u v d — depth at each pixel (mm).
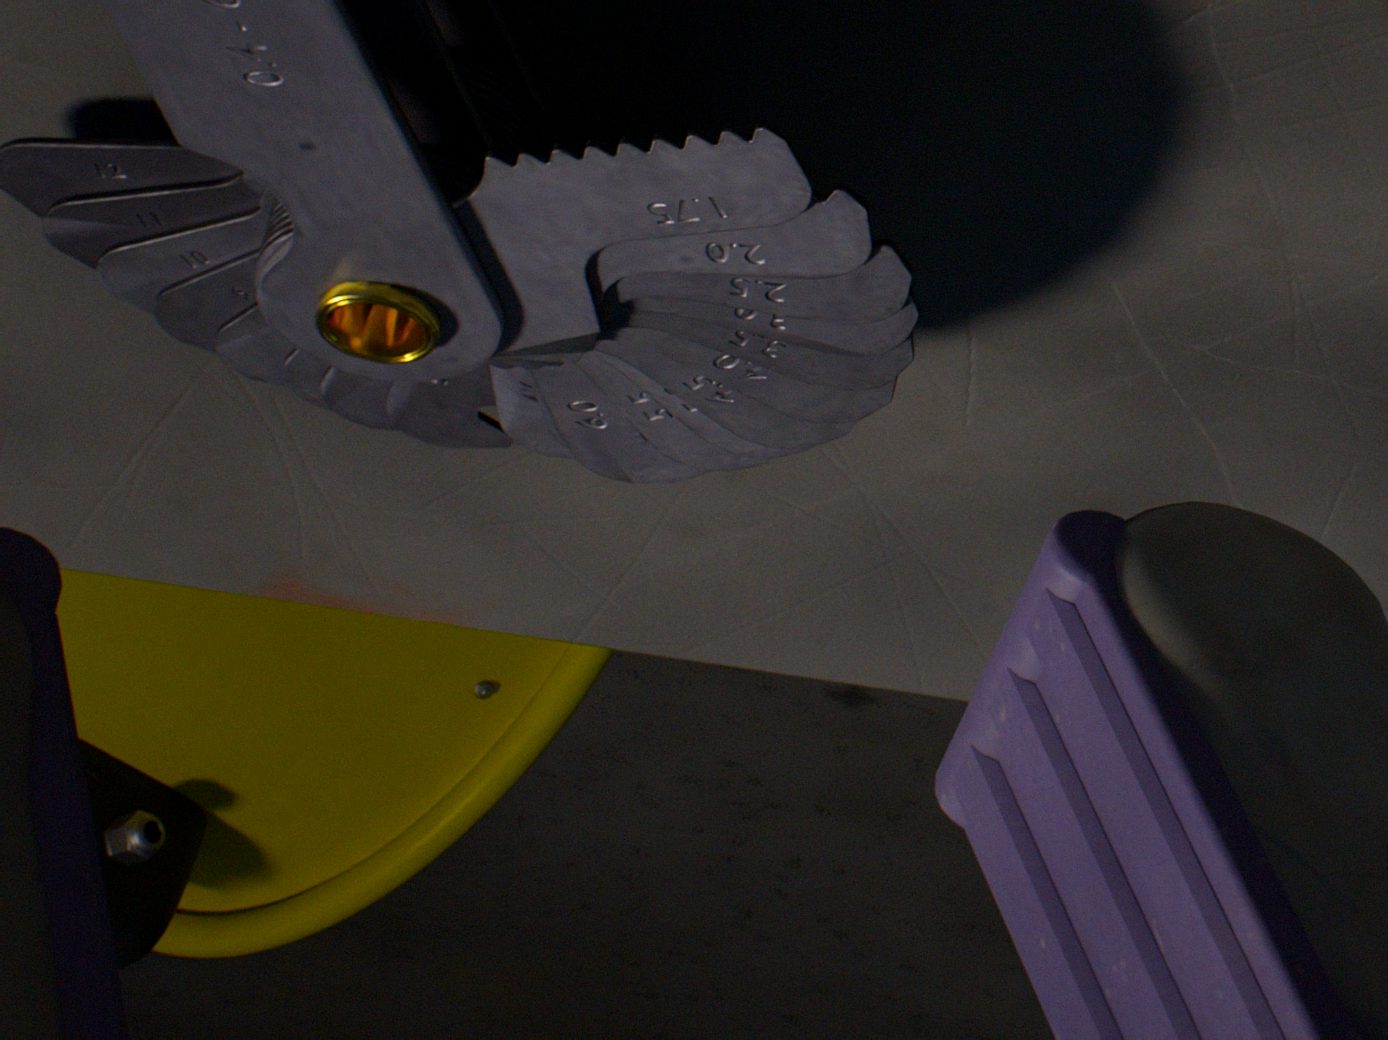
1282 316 213
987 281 212
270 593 248
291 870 1340
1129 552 141
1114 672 138
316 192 182
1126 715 137
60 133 207
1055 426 224
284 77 174
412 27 181
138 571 246
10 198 212
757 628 247
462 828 1311
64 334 223
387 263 186
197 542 243
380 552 242
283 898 1349
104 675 1248
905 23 194
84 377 227
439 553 242
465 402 213
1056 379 220
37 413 231
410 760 1314
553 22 196
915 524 235
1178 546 141
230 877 1347
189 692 1263
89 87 203
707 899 2269
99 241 208
